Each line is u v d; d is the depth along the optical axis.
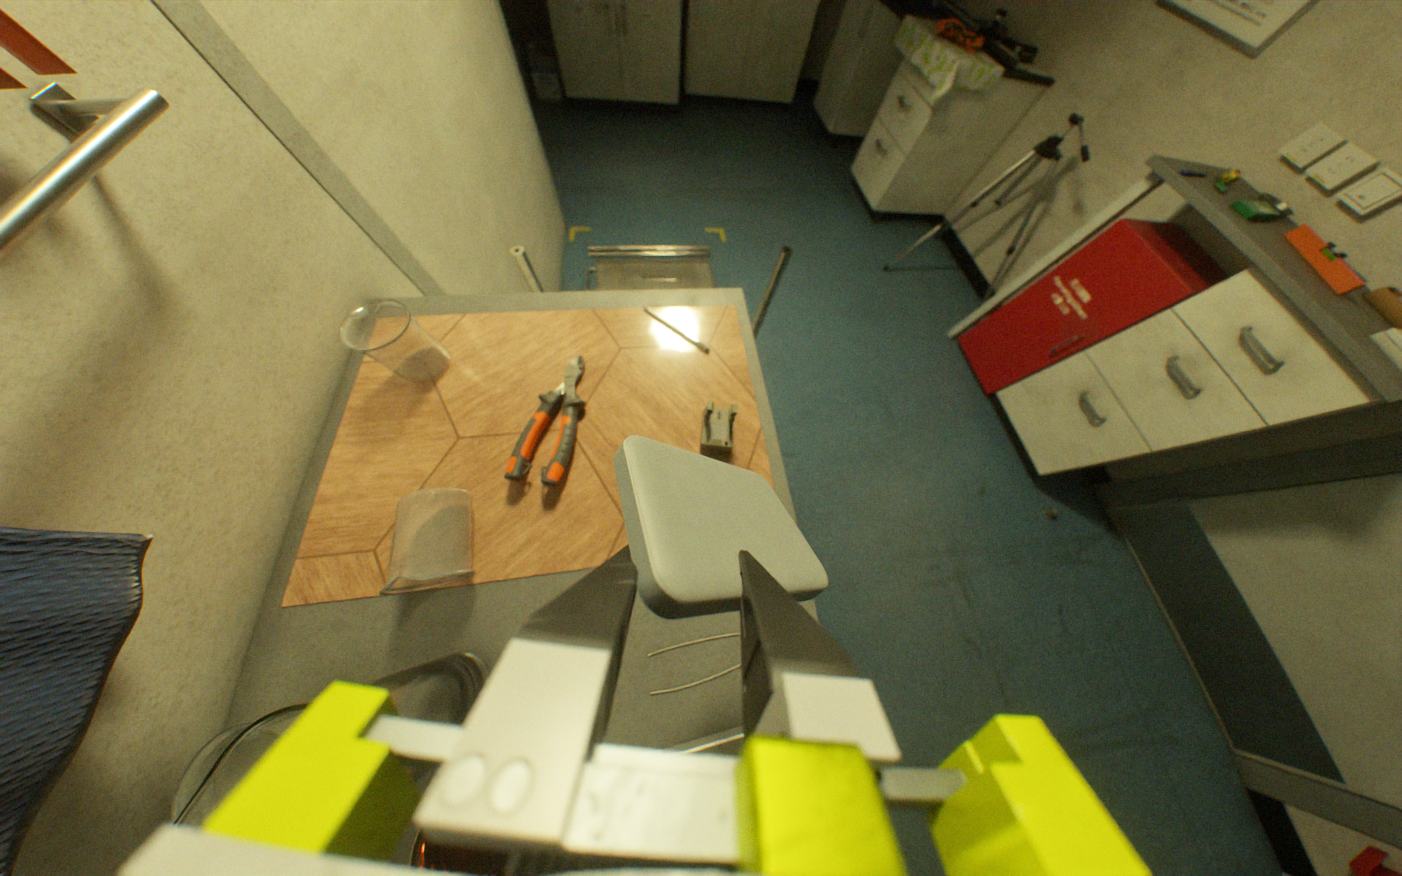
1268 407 0.726
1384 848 0.700
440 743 0.061
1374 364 0.568
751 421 0.447
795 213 1.967
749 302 1.605
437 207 0.628
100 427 0.210
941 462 1.349
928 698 0.984
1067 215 1.397
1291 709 0.868
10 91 0.173
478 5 0.829
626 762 0.063
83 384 0.203
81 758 0.183
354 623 0.303
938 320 1.716
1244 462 0.961
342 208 0.420
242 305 0.304
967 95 1.408
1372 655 0.737
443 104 0.661
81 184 0.172
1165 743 0.988
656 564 0.107
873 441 1.353
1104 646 1.104
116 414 0.218
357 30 0.448
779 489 0.412
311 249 0.377
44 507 0.183
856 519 1.204
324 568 0.318
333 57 0.409
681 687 0.313
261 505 0.309
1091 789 0.917
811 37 2.446
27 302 0.181
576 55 1.910
